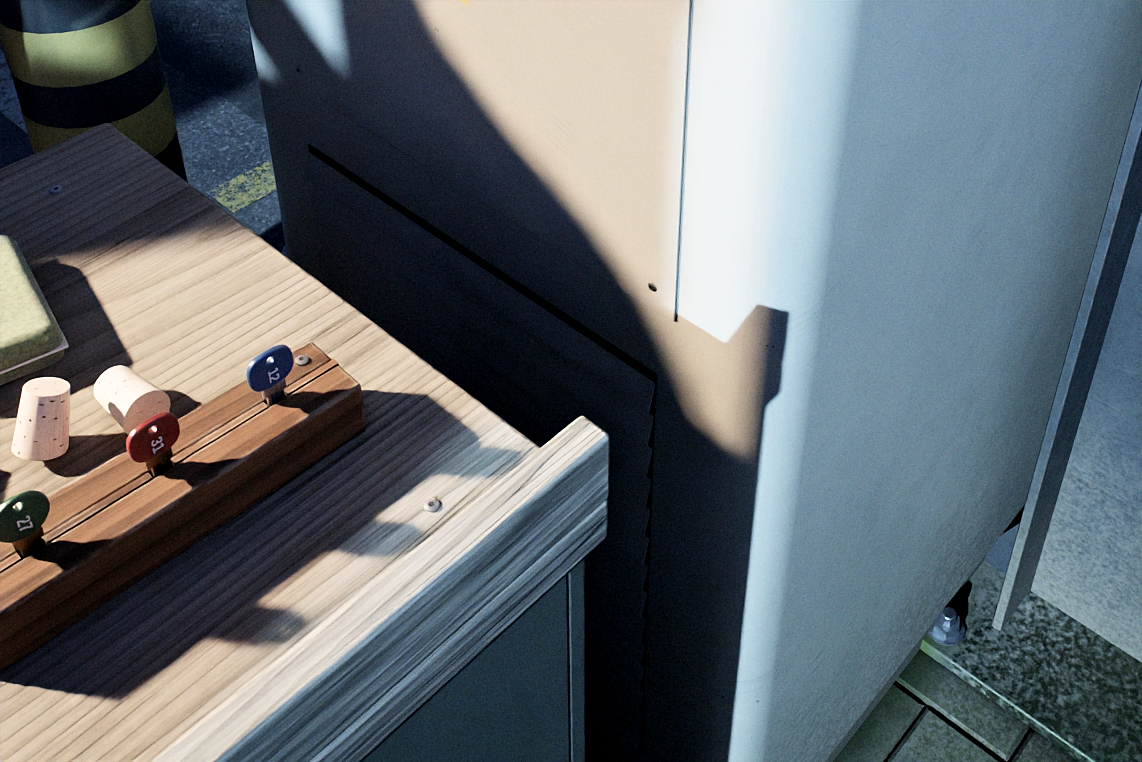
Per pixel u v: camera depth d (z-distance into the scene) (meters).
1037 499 1.366
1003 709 1.429
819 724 1.193
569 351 0.950
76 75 1.013
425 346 1.114
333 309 0.729
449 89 0.926
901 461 1.078
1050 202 1.128
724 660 1.001
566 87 0.832
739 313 0.811
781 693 1.065
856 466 0.991
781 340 0.817
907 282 0.923
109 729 0.519
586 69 0.811
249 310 0.726
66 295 0.732
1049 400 1.422
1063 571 1.488
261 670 0.543
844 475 0.977
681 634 1.019
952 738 1.398
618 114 0.807
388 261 1.085
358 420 0.646
